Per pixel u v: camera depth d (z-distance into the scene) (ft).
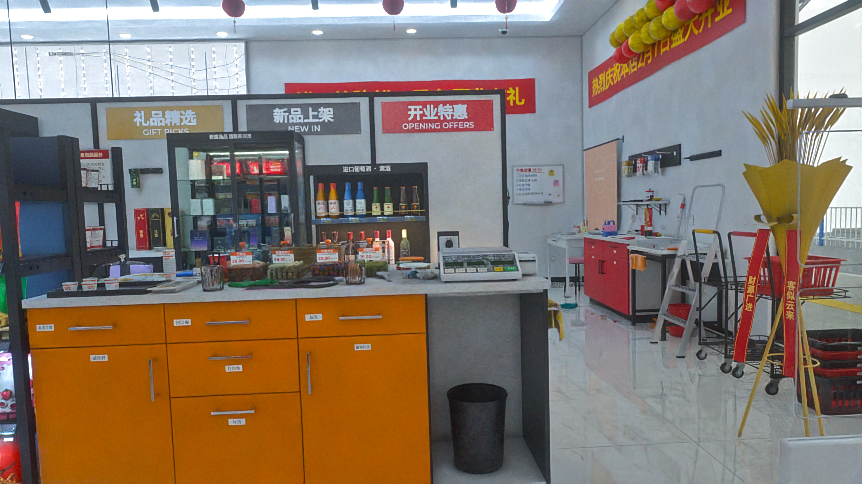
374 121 14.489
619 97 21.973
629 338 15.445
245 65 25.357
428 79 26.063
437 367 8.225
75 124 14.143
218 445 6.648
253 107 14.314
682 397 10.686
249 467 6.685
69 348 6.481
